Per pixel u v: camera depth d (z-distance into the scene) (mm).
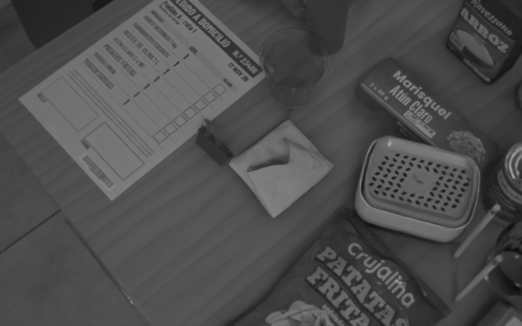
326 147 1048
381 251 962
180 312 951
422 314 915
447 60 1109
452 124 1026
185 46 1110
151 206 1008
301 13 1119
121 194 1015
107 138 1047
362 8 1144
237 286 966
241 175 1014
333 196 1018
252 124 1061
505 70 1074
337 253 933
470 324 951
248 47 1111
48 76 1087
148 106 1068
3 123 1055
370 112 1071
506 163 926
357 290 909
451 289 969
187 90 1080
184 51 1106
